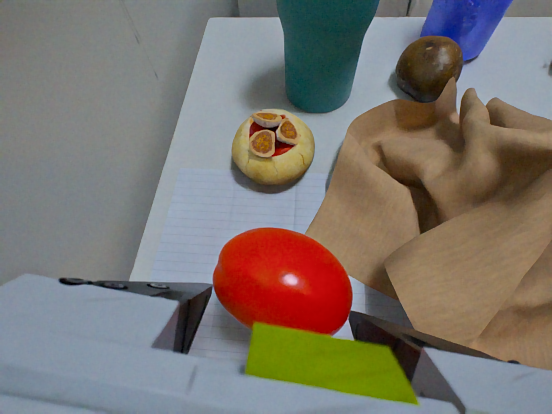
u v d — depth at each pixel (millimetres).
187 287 121
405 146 234
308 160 239
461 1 267
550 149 159
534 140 162
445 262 166
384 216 222
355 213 234
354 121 257
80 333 64
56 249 182
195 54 400
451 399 69
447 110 269
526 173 178
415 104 250
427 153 211
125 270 258
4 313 65
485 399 68
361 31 227
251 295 118
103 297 78
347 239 230
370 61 329
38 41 164
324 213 240
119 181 243
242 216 246
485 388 72
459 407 66
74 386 52
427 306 157
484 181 183
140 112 270
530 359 186
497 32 342
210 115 302
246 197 254
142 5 266
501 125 221
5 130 148
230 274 124
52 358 55
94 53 208
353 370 52
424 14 1158
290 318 115
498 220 164
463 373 76
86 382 52
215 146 282
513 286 149
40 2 164
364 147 266
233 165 271
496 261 151
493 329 183
